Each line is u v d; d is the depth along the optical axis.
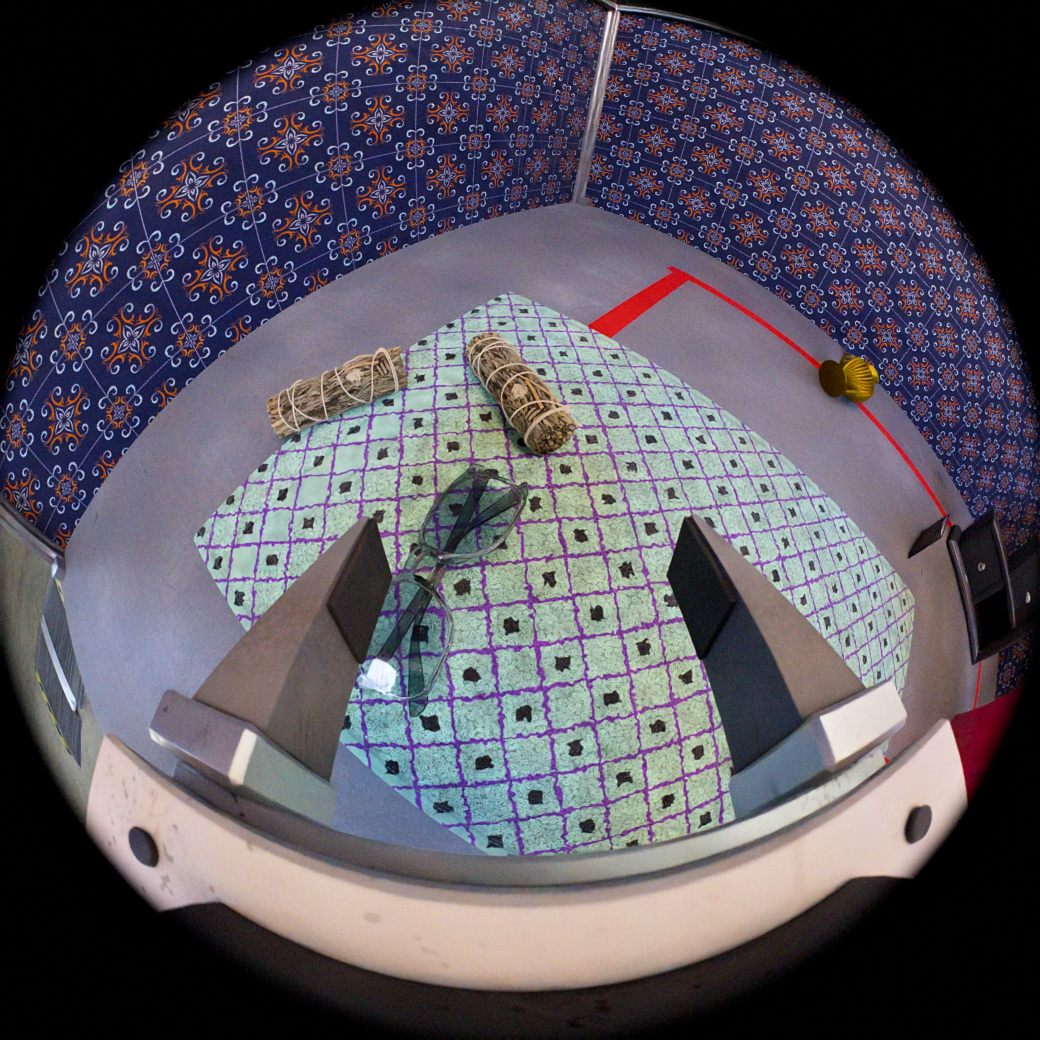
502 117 0.289
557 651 0.180
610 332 0.315
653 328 0.330
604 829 0.136
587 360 0.284
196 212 0.133
